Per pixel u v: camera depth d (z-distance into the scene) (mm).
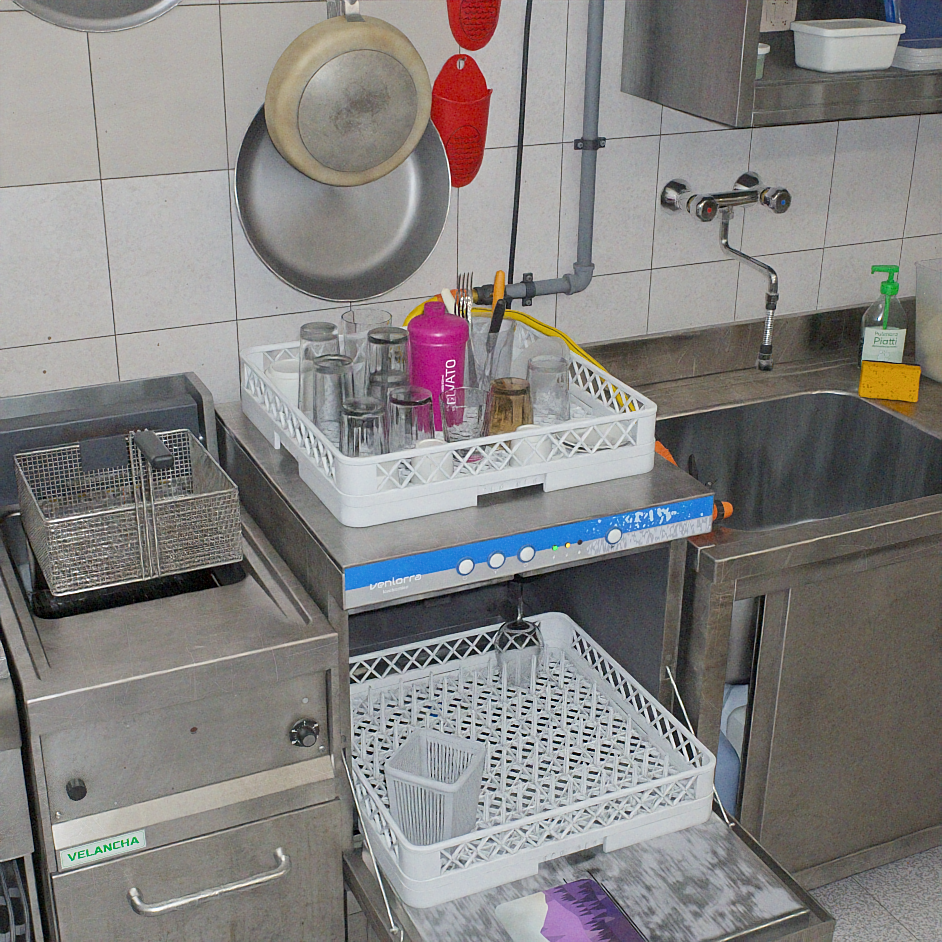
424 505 1963
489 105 2414
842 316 2923
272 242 2307
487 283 2565
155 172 2234
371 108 2176
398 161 2254
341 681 1973
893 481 2701
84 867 1839
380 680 2376
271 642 1843
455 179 2441
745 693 2579
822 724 2374
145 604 1975
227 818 1904
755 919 1929
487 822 2075
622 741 2322
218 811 1893
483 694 2387
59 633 1896
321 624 1886
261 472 2116
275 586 2004
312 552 1941
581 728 2237
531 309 2626
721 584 2141
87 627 1911
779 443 2787
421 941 1890
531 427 2074
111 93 2161
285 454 2156
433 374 2148
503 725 2240
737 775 2416
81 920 1865
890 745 2472
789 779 2391
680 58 2342
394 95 2180
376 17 2292
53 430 2181
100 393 2312
